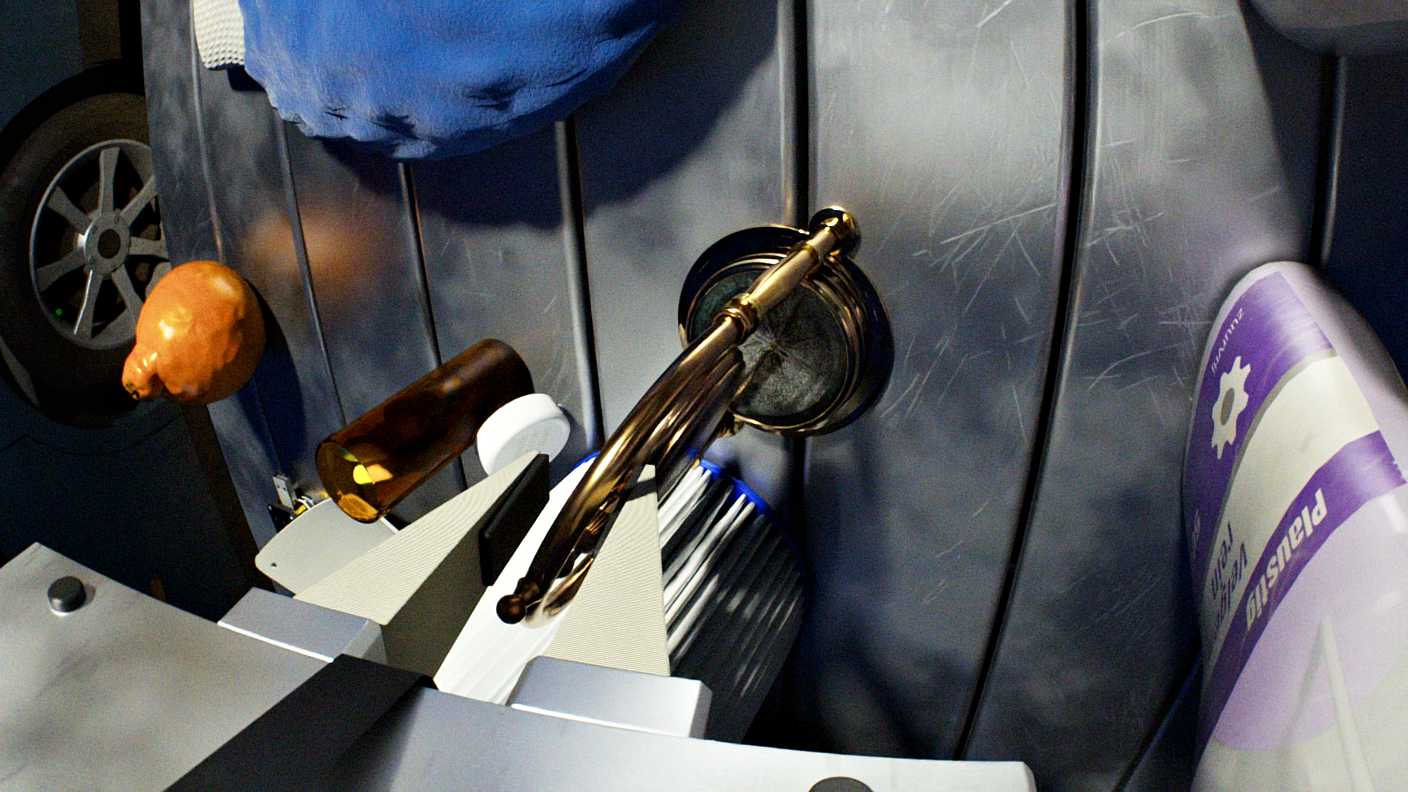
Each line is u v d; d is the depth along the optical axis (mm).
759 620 236
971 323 207
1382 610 61
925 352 216
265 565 372
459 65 189
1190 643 215
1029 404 209
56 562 74
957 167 190
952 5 171
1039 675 247
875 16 181
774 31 194
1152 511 204
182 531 1488
